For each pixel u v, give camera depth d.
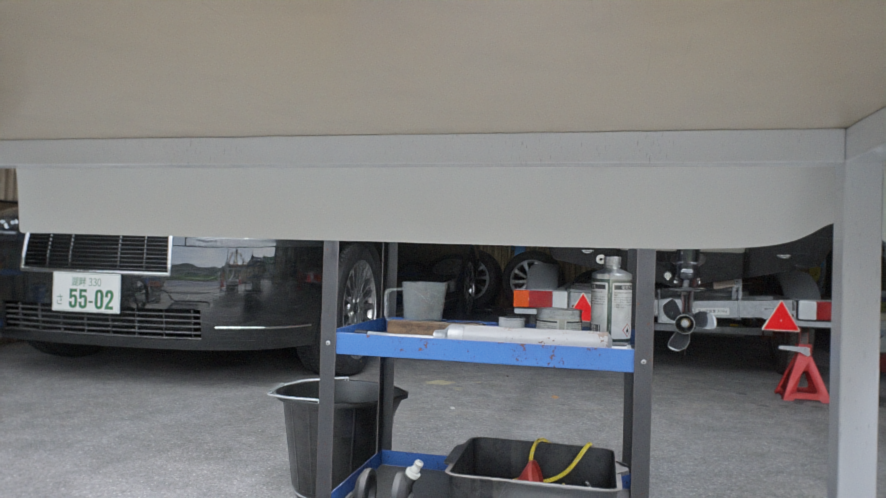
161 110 0.781
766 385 3.712
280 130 0.885
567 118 0.757
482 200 0.939
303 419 1.714
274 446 2.254
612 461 1.509
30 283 3.092
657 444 2.424
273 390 1.811
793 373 3.340
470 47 0.514
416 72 0.588
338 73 0.599
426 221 0.960
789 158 0.775
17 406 2.705
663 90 0.623
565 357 1.219
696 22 0.447
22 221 1.129
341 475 1.714
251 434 2.394
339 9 0.443
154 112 0.793
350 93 0.671
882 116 0.660
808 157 0.771
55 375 3.381
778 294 4.086
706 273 3.390
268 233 1.016
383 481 1.568
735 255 3.340
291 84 0.643
